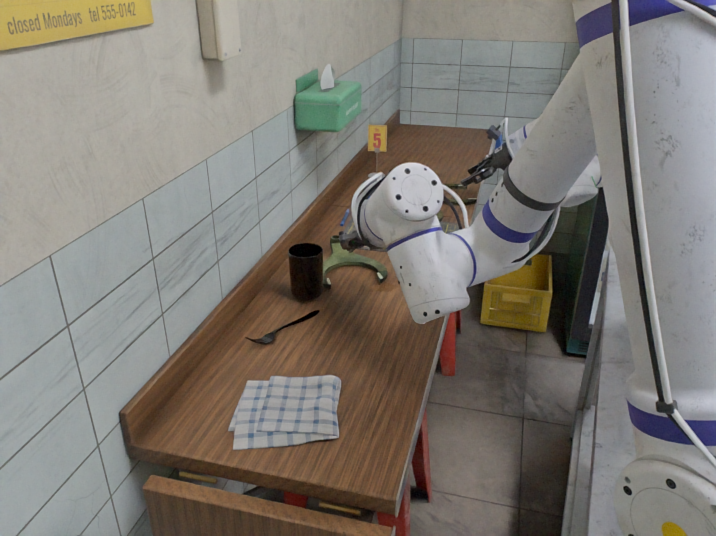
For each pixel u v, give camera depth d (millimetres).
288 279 1407
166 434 957
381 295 1340
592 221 2141
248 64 1200
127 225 883
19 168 679
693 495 613
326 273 1423
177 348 1065
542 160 898
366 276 1418
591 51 613
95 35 772
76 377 815
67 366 795
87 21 748
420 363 1119
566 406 2176
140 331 948
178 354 1042
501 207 990
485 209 1034
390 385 1063
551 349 2487
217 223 1153
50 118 715
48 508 794
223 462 904
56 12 699
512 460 1947
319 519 861
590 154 877
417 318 1017
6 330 689
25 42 661
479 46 2512
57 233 748
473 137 2470
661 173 587
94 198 806
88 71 767
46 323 749
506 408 2168
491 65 2532
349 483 868
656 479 645
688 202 582
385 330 1216
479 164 1811
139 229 913
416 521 1740
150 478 929
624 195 619
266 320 1251
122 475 948
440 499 1810
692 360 610
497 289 2548
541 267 2824
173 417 991
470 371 2358
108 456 907
